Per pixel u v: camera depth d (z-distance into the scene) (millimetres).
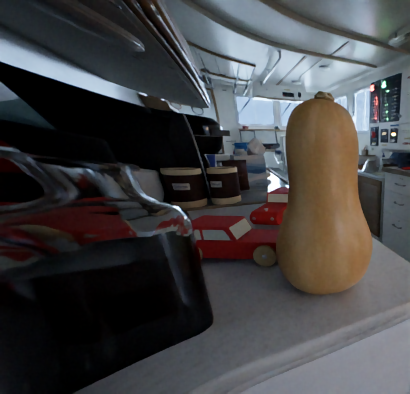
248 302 294
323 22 1872
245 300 297
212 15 2078
